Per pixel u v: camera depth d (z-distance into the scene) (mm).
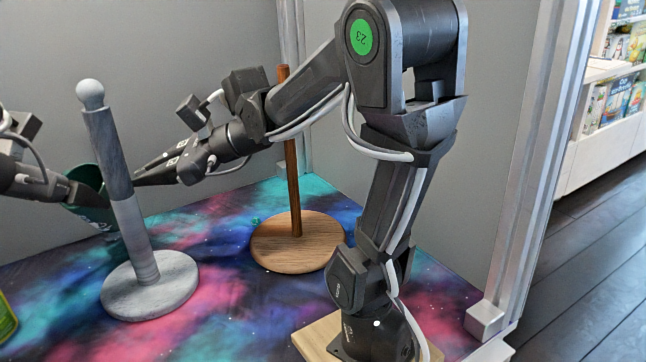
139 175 658
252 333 596
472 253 642
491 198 578
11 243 740
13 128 511
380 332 489
